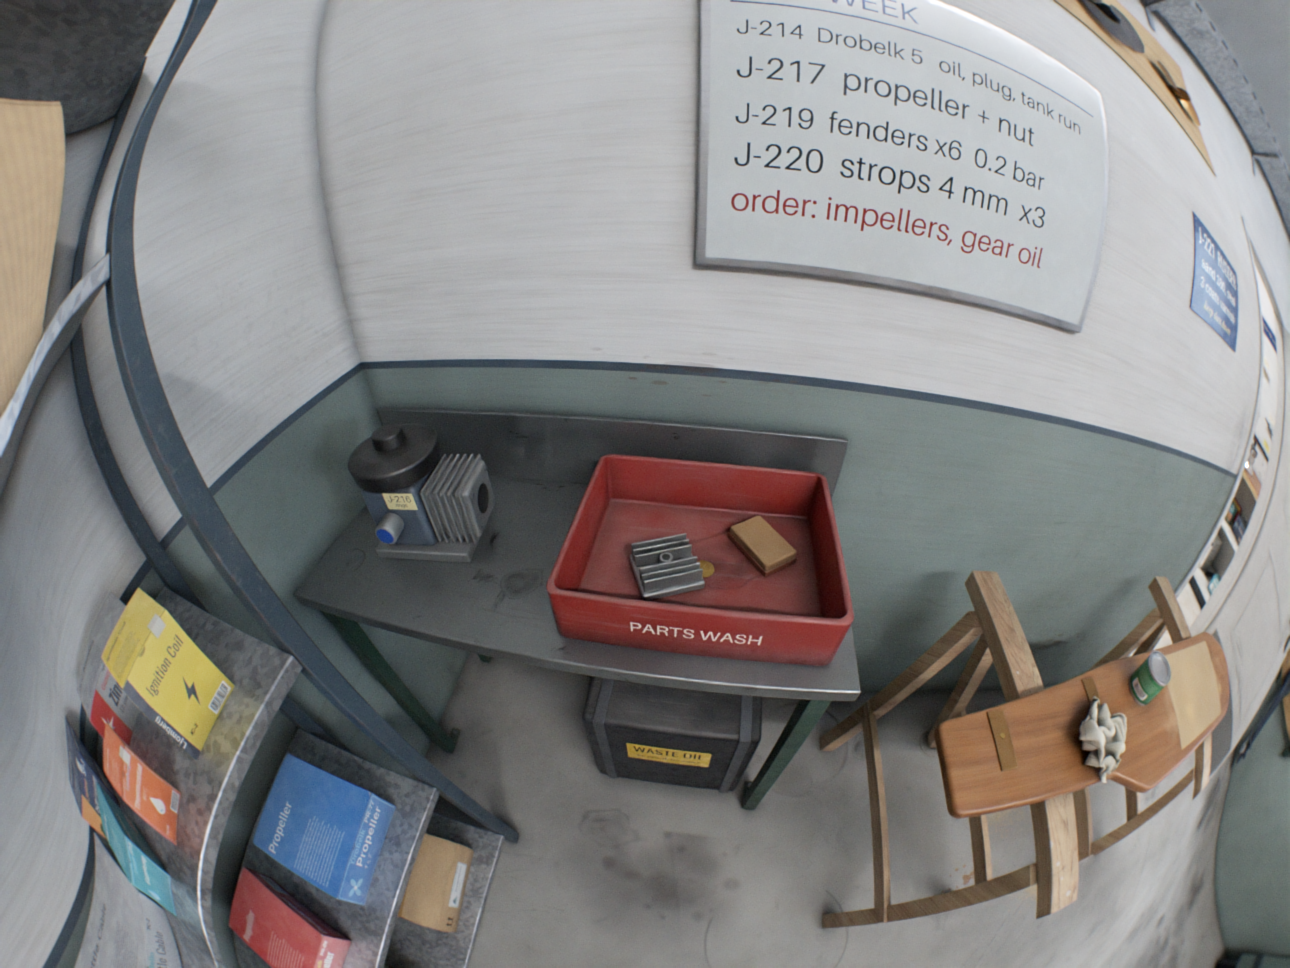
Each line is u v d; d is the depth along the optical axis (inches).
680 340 30.27
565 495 37.00
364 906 17.76
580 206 25.43
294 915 13.25
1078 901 21.95
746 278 26.96
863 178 21.29
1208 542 29.48
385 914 17.75
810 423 32.57
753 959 29.97
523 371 33.39
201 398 19.36
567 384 33.60
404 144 23.11
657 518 34.50
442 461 30.93
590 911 34.60
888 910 25.64
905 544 38.21
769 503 34.14
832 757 47.85
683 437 33.94
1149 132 9.46
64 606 6.98
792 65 17.87
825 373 30.01
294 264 24.86
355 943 15.11
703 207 24.07
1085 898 21.52
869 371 29.31
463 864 32.11
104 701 7.35
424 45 18.34
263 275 22.30
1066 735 20.36
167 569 16.24
